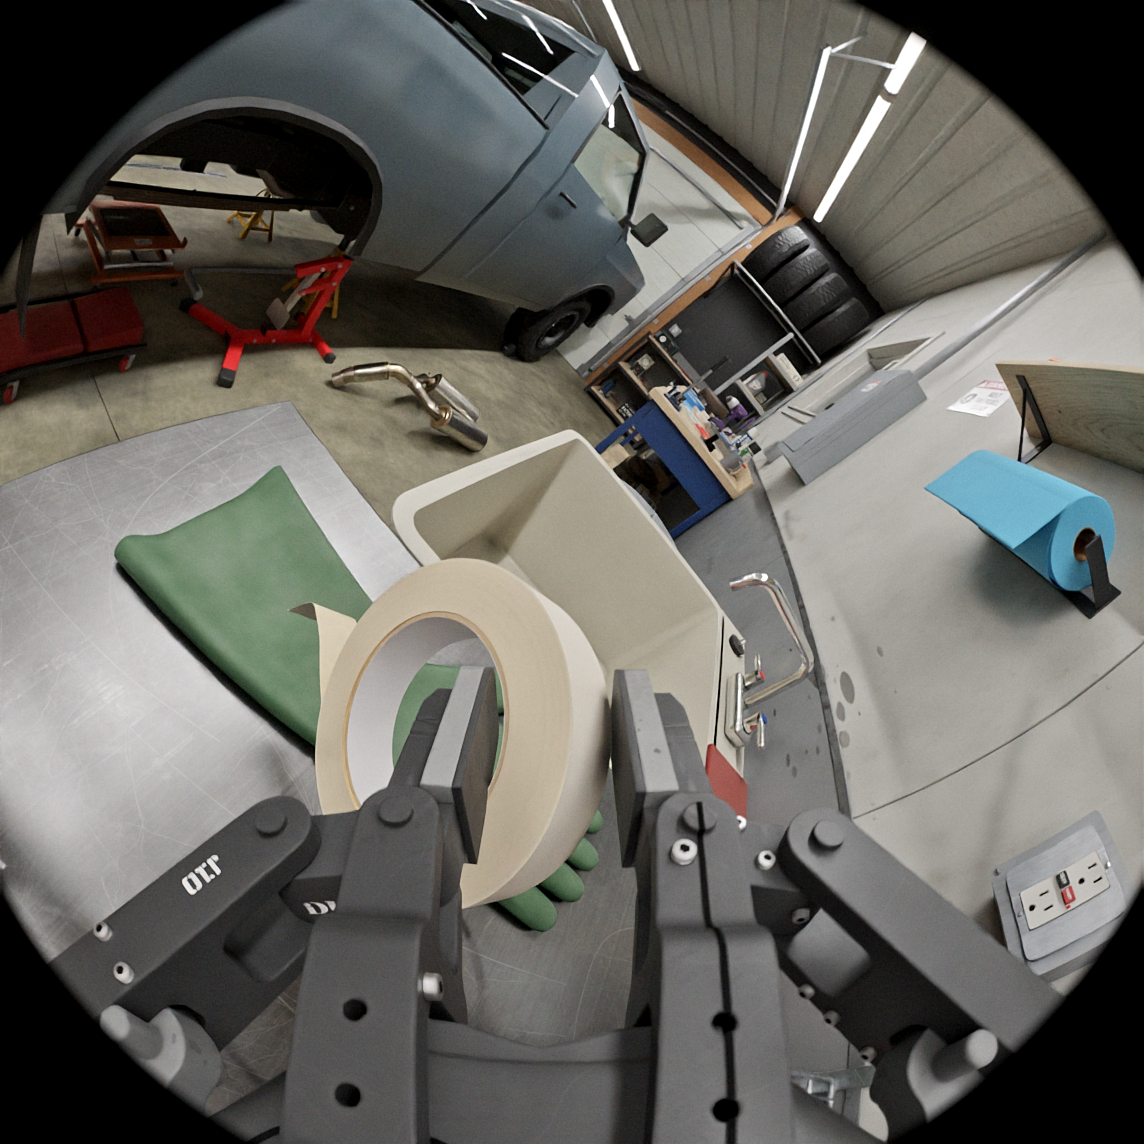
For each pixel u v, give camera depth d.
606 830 0.319
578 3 1.961
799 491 1.430
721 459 2.084
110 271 0.922
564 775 0.079
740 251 3.753
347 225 1.531
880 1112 0.117
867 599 0.705
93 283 0.798
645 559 0.911
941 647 0.484
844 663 0.630
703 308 4.194
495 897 0.079
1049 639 0.332
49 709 0.103
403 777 0.068
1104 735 0.205
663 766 0.068
